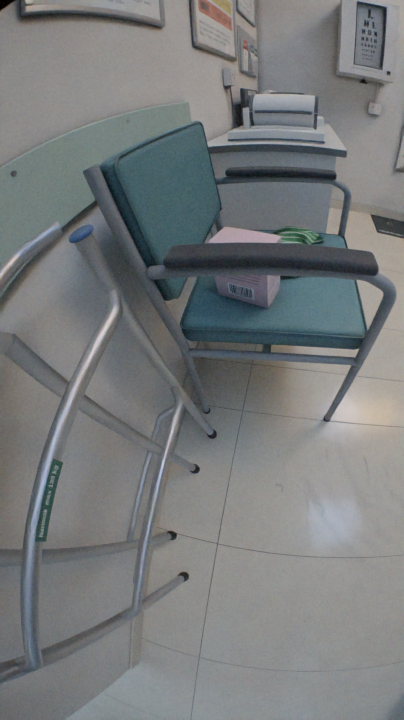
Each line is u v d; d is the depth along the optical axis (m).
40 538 0.136
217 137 0.738
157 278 0.379
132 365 0.580
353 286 0.603
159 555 0.660
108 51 0.133
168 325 0.487
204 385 1.003
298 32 0.582
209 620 0.539
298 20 0.486
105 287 0.275
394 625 0.491
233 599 0.589
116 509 0.508
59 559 0.222
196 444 0.879
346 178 1.592
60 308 0.327
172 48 0.258
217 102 0.631
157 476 0.424
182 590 0.597
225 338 0.556
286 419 0.927
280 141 0.625
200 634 0.504
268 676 0.405
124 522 0.537
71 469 0.368
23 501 0.239
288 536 0.710
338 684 0.361
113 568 0.448
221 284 0.551
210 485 0.802
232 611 0.564
